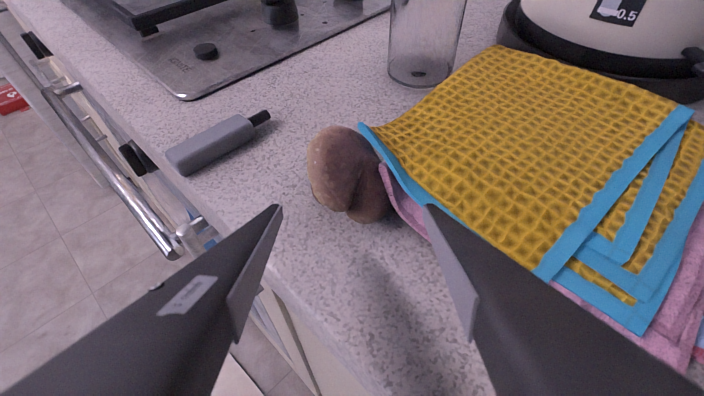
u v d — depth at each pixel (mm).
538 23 279
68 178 1519
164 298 86
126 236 1314
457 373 147
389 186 187
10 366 1023
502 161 189
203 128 257
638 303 151
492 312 82
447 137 205
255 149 241
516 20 312
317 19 358
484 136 203
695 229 174
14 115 1827
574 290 158
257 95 283
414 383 145
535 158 190
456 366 149
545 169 185
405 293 170
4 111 1819
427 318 162
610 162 187
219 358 82
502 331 77
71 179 1514
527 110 218
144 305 83
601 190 175
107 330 75
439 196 184
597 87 226
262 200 211
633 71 253
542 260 163
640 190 177
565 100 224
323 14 366
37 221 1369
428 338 156
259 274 114
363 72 302
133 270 1220
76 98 1026
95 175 1360
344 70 305
